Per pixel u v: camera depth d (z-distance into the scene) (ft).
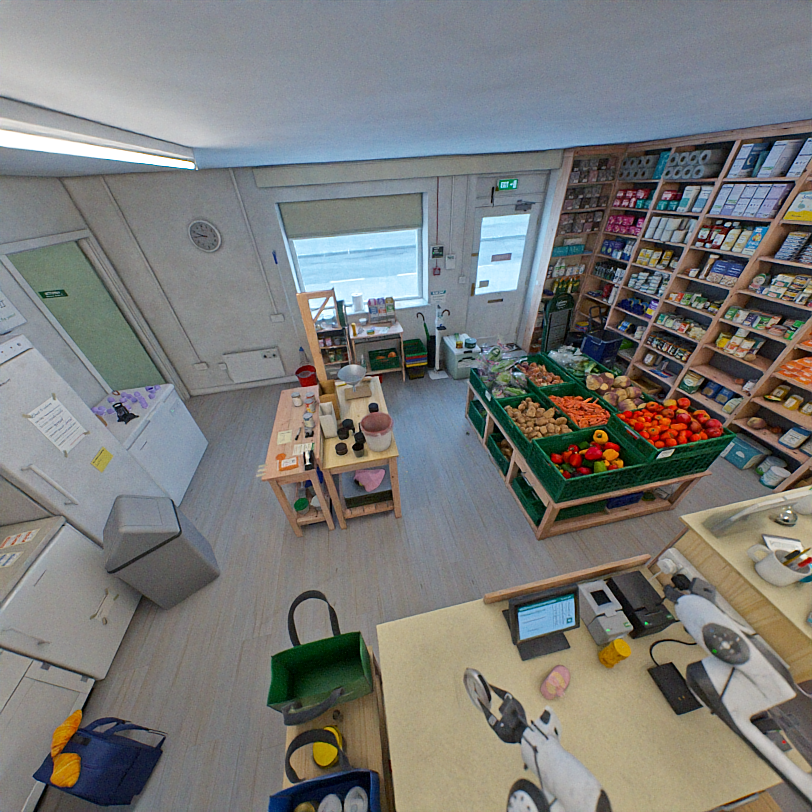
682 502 8.363
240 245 10.983
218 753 5.073
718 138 8.387
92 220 9.796
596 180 11.438
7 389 5.027
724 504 8.248
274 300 12.332
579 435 7.410
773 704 2.102
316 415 8.124
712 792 2.829
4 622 4.502
